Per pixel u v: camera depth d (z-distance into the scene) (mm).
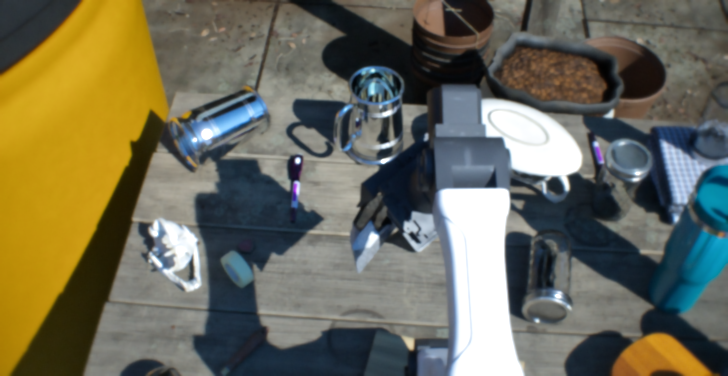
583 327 1116
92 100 1329
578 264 1187
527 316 1107
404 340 1086
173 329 1109
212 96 1420
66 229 1412
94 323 1635
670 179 1219
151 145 1601
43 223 1357
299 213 1248
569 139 1207
